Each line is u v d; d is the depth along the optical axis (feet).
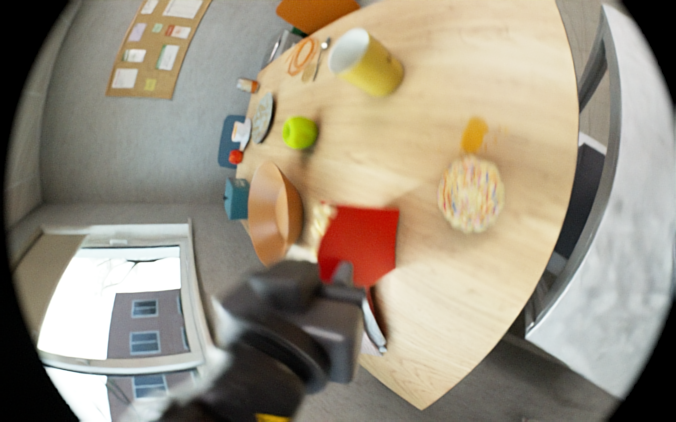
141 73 2.156
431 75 0.740
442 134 0.735
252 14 3.412
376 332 0.890
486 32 0.495
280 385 0.175
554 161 0.404
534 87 0.414
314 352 0.243
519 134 0.499
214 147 4.400
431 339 0.731
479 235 0.630
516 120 0.500
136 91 2.261
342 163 1.175
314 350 0.247
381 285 0.963
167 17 1.844
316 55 1.424
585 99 0.561
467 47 0.584
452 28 0.609
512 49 0.435
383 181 0.963
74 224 1.132
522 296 0.473
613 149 0.217
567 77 0.286
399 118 0.885
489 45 0.506
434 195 0.773
